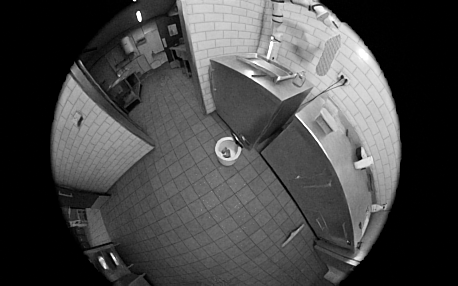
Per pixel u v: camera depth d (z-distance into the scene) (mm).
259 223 941
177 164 1211
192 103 1625
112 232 594
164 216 942
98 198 620
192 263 682
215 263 706
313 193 590
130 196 985
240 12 281
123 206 895
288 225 895
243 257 748
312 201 627
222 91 873
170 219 934
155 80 2199
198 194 1079
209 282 521
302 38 311
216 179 1151
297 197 847
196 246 811
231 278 573
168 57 1963
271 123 681
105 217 684
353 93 248
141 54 1894
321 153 396
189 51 558
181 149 1290
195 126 1428
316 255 537
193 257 731
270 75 511
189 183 1125
